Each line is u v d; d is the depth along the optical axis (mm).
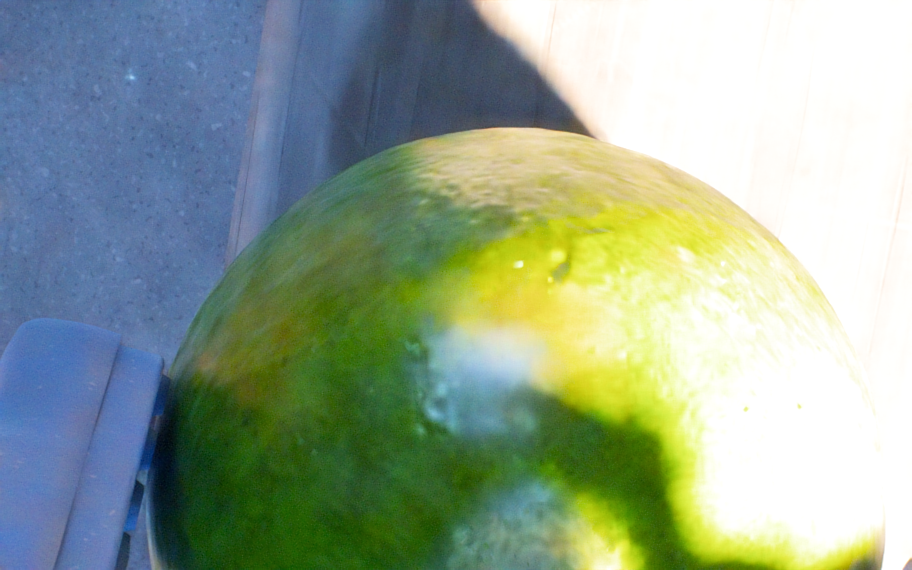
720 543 153
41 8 927
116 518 143
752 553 154
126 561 142
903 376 212
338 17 208
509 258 157
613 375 152
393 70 209
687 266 159
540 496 150
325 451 154
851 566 163
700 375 155
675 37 208
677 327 156
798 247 210
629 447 151
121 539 156
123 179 937
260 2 925
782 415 158
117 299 944
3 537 135
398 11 208
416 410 152
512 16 208
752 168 209
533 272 156
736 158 209
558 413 151
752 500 154
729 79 208
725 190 210
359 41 208
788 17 207
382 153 178
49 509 140
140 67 930
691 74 208
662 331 155
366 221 163
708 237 163
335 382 155
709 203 169
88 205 938
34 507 139
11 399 153
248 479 157
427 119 209
